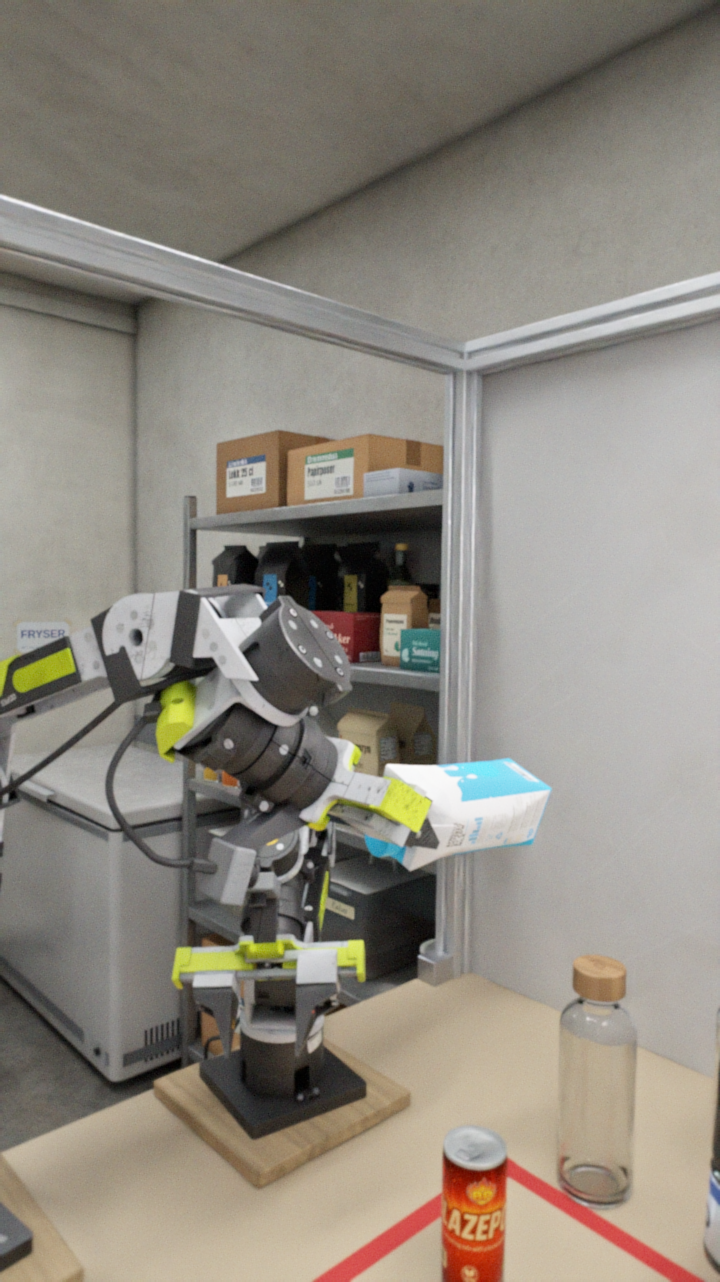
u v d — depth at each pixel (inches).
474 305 88.17
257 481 91.73
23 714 26.02
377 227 98.73
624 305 40.93
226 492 96.12
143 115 85.58
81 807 102.74
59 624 136.62
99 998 100.53
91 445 138.92
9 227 31.38
